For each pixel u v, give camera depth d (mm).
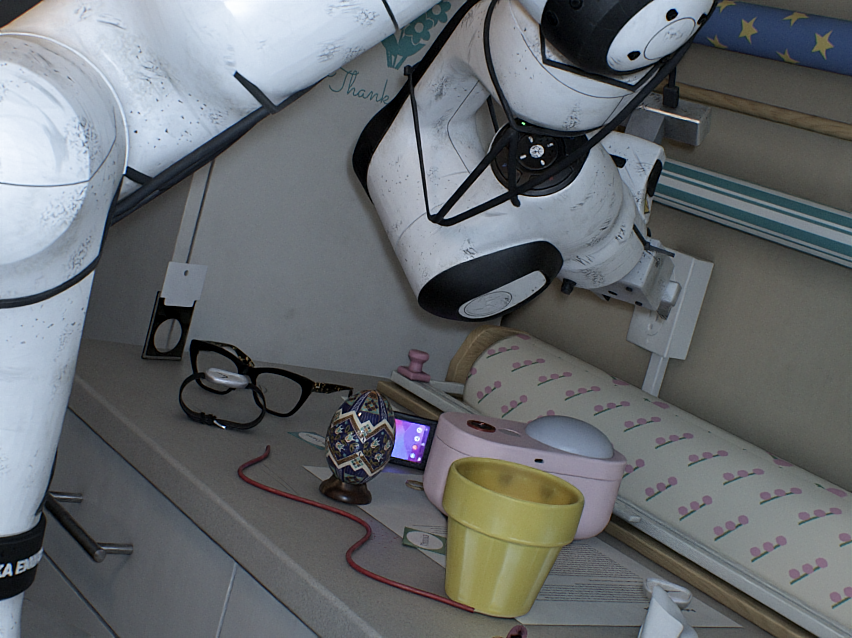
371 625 1127
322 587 1178
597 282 1304
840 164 1675
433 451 1438
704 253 1818
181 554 1407
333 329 1939
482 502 1184
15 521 841
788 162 1734
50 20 843
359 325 1957
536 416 1770
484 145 1982
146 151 859
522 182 1167
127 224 1932
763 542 1485
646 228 1316
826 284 1669
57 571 1614
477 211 1170
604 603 1316
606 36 856
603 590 1350
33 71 728
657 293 1373
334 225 1901
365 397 1393
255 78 804
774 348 1715
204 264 1825
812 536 1451
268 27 789
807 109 1722
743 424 1736
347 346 1956
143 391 1590
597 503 1449
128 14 832
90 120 747
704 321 1804
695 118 1342
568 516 1194
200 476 1363
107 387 1568
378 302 1962
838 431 1631
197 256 1818
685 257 1794
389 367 1996
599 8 846
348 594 1176
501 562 1194
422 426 1569
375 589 1203
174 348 1750
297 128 1841
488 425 1445
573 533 1211
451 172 1233
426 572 1274
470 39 1110
